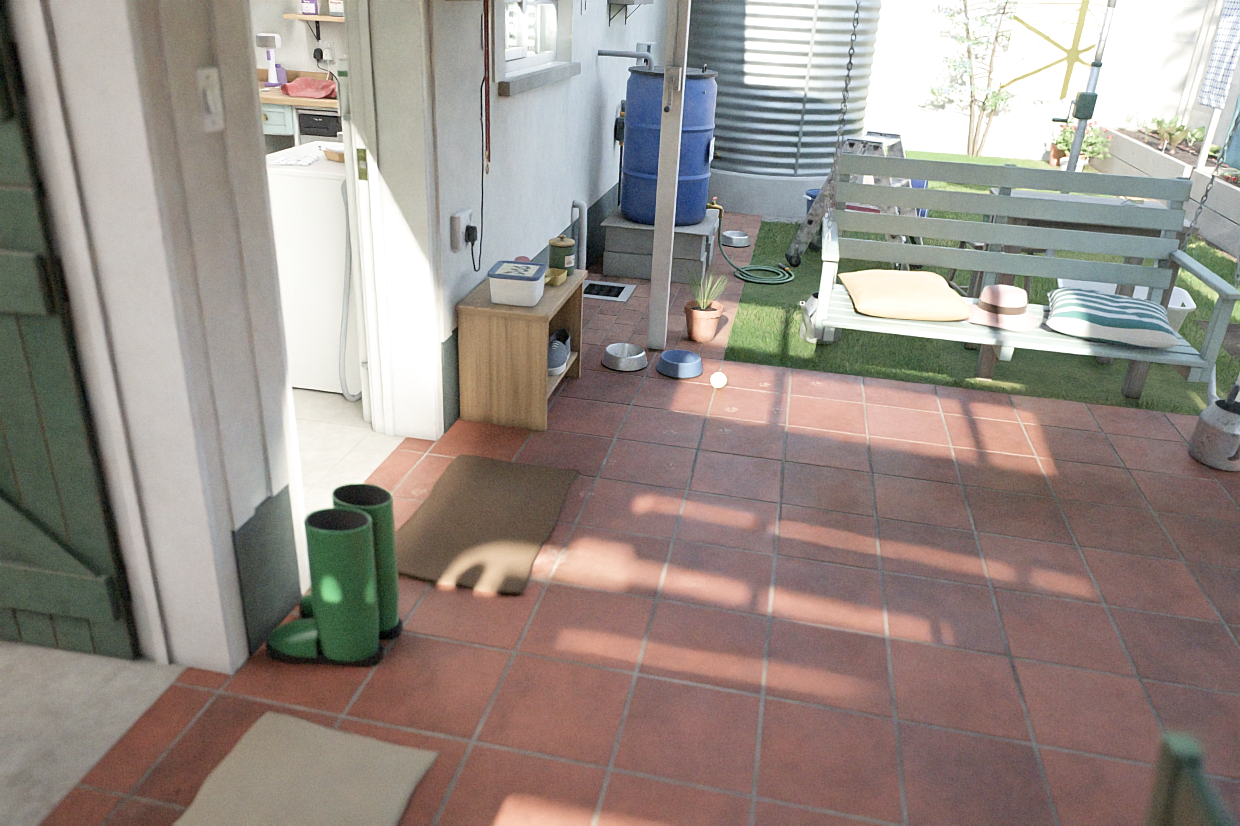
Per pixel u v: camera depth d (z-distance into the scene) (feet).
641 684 7.050
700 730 6.639
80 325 5.940
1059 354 14.204
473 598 7.930
